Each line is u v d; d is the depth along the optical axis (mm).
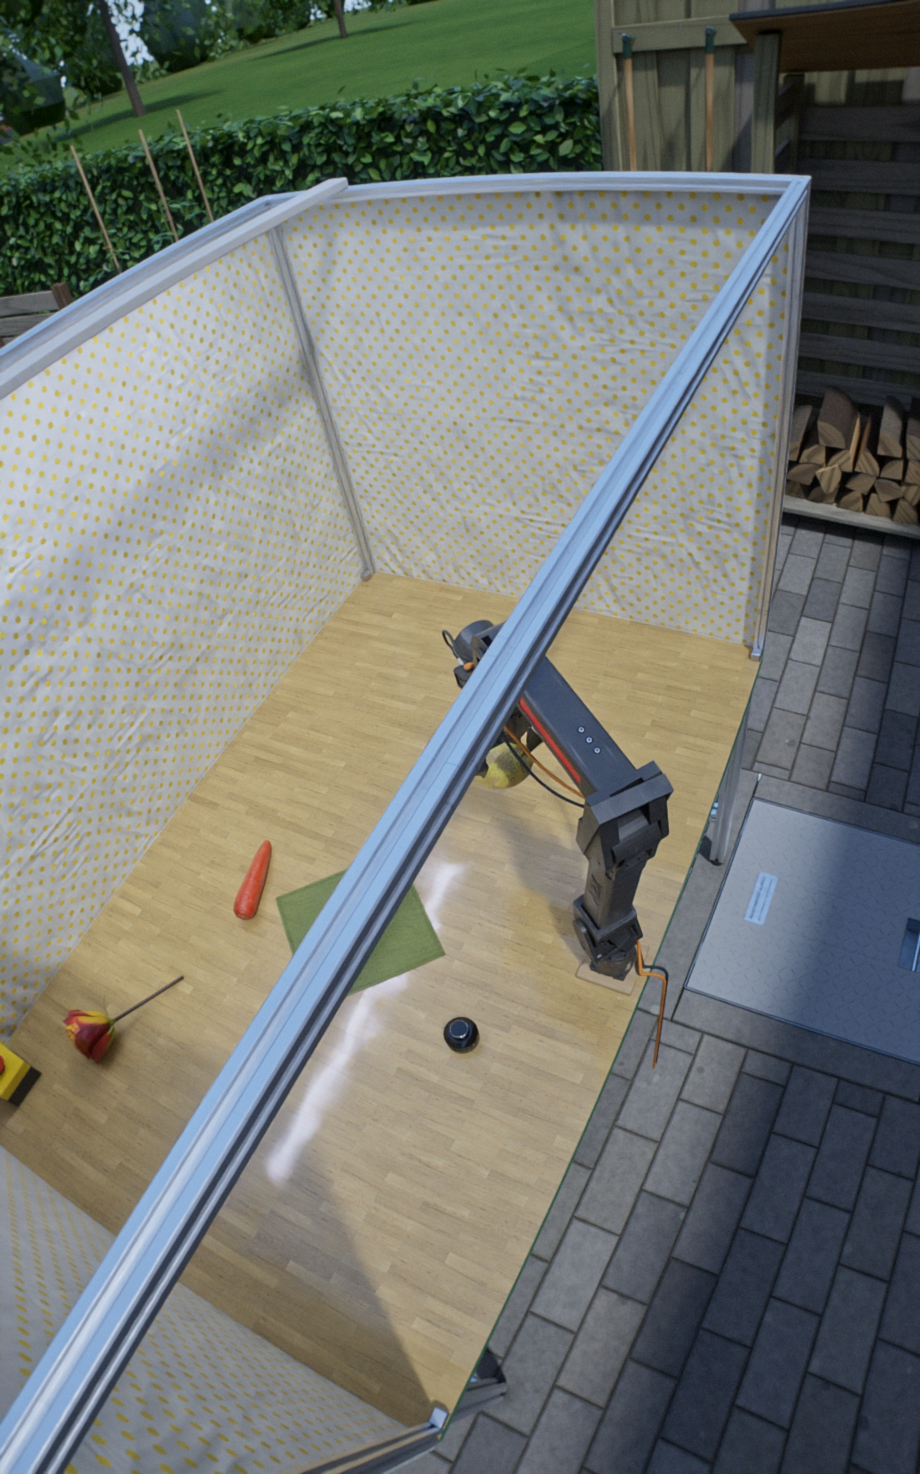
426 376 1428
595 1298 1463
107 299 1050
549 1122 1046
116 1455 381
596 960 1103
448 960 1232
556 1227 1571
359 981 1230
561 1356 1397
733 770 1776
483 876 1319
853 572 2717
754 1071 1715
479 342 1327
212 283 1236
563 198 1073
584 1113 1046
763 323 1084
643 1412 1305
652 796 813
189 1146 263
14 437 1009
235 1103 276
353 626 1782
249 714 1645
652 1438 1274
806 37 1824
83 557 1177
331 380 1529
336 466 1675
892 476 2618
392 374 1457
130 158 3505
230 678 1564
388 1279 938
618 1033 1113
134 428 1192
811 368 2958
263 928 1319
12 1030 1246
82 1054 1188
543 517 1559
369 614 1800
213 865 1419
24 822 1194
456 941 1251
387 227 1226
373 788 1476
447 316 1313
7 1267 578
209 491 1380
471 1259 942
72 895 1318
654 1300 1440
